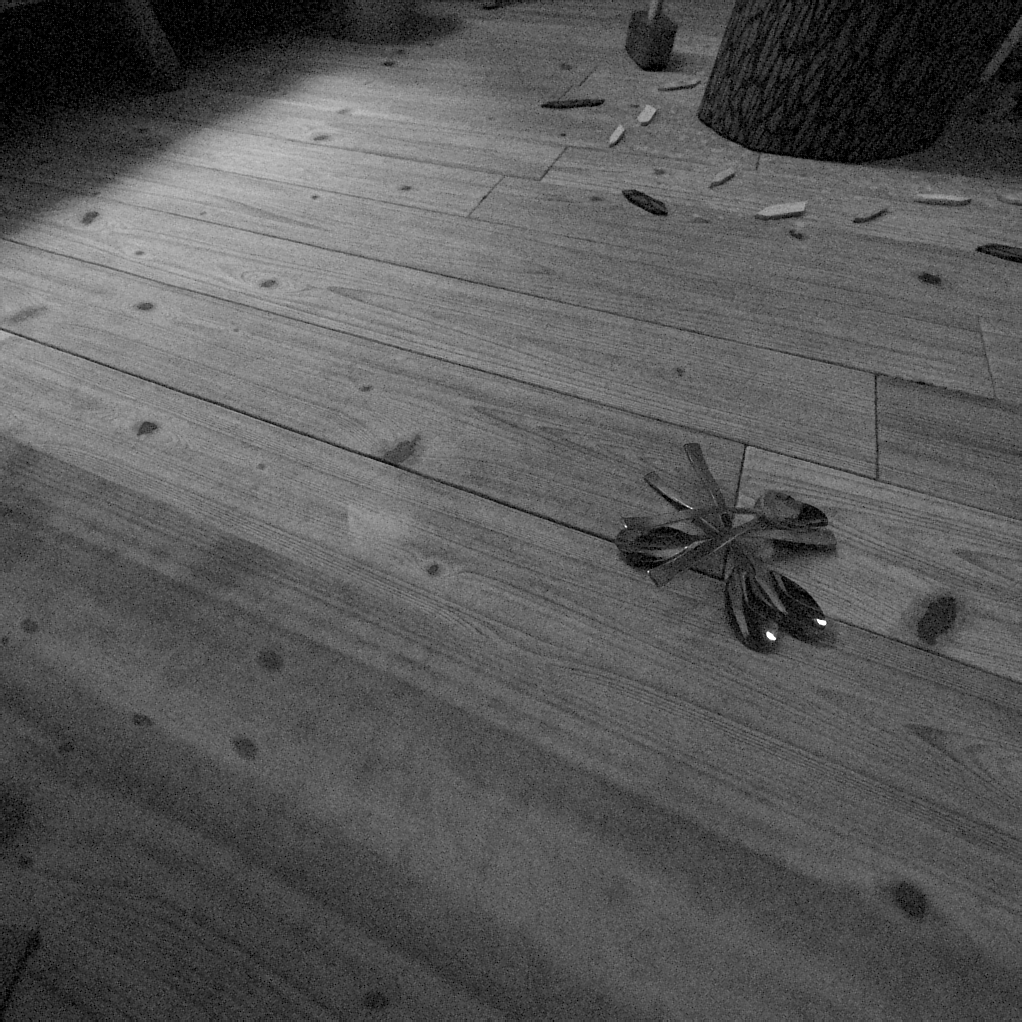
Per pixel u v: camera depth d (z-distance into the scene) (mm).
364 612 159
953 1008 104
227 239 635
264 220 662
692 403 441
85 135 860
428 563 355
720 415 432
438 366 480
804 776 130
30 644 156
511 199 678
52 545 177
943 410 428
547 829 124
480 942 112
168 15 1359
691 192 675
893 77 623
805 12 612
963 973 107
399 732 138
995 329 489
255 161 776
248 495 395
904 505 373
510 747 135
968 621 320
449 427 433
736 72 720
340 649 152
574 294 544
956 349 474
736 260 574
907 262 562
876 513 370
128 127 877
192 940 114
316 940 113
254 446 426
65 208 699
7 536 180
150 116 907
